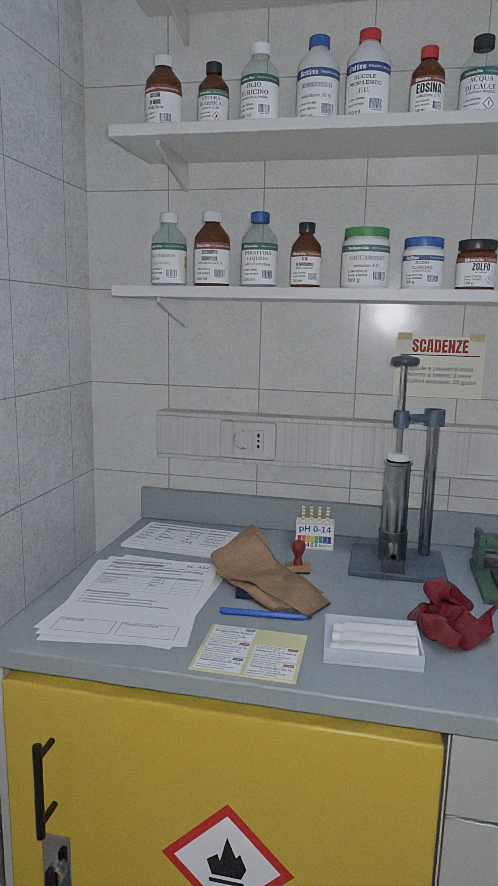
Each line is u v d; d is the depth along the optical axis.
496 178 1.155
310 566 1.113
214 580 1.077
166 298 1.183
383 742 0.759
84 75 1.275
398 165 1.185
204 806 0.829
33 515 1.190
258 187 1.245
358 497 1.318
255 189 1.247
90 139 1.296
